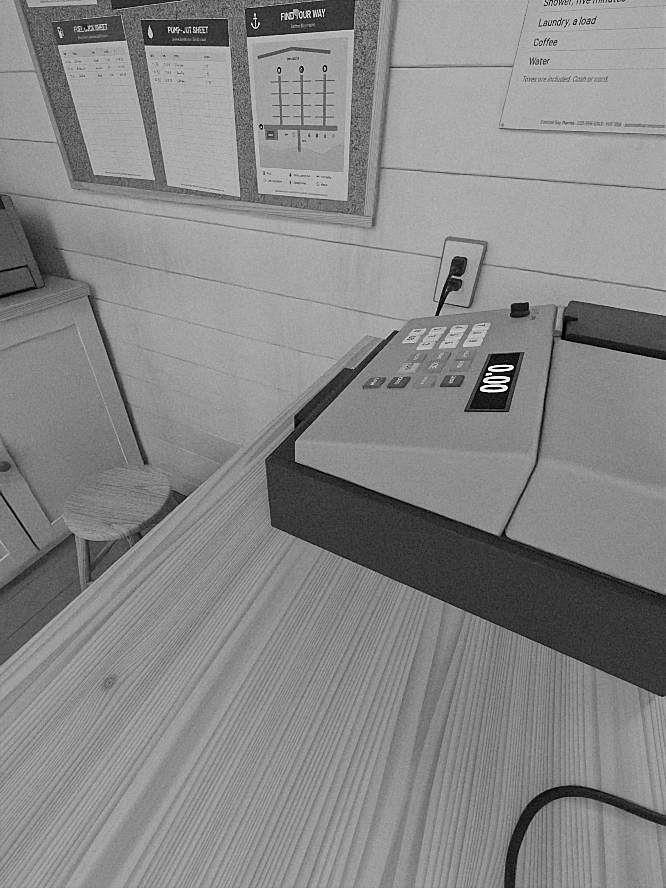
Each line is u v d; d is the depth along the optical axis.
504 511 0.329
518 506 0.324
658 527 0.278
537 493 0.306
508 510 0.327
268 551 0.460
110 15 0.817
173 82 0.832
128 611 0.397
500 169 0.682
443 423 0.358
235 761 0.307
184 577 0.430
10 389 1.195
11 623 1.317
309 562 0.450
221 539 0.471
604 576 0.323
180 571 0.435
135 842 0.270
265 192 0.872
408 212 0.781
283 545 0.467
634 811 0.288
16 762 0.301
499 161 0.677
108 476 1.235
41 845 0.268
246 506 0.513
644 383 0.380
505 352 0.458
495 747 0.320
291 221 0.897
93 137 0.991
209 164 0.894
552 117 0.614
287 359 1.118
